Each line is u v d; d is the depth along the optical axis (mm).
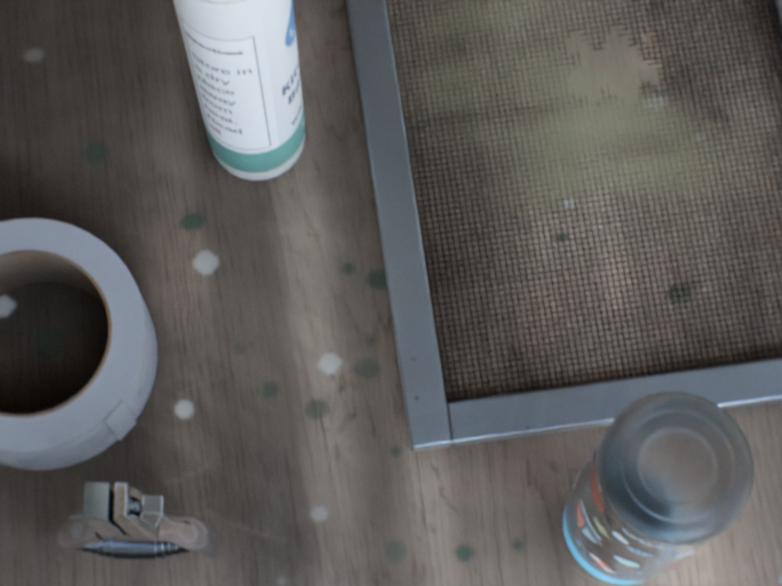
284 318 858
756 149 882
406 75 893
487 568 823
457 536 828
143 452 839
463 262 856
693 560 824
